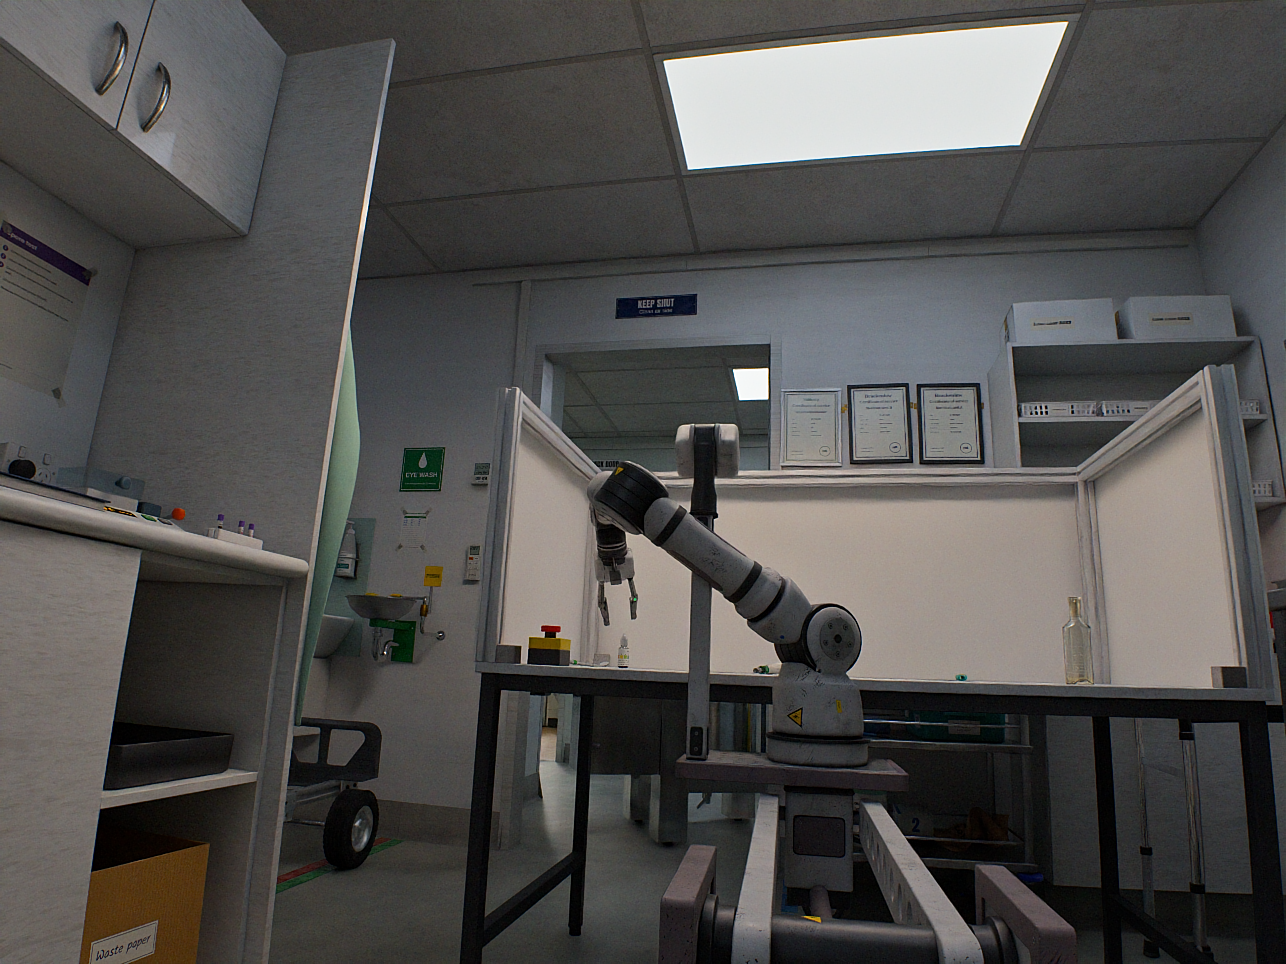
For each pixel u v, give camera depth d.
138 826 1.333
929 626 2.006
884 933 0.552
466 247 3.313
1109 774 1.795
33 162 1.377
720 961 0.551
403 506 3.293
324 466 1.452
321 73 1.704
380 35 2.159
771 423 3.033
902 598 2.038
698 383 4.797
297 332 1.537
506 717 2.980
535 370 3.308
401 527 3.270
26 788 0.872
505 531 1.520
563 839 3.078
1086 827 2.115
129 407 1.586
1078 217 2.863
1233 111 2.249
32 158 1.365
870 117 2.404
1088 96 2.248
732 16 2.051
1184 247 2.864
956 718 2.203
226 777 1.233
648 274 3.315
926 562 2.047
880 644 2.022
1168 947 1.411
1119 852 2.082
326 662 3.154
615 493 1.193
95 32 1.233
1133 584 1.718
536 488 1.814
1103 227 2.915
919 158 2.589
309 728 3.031
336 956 1.733
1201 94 2.195
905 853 0.787
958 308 2.995
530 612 1.766
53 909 0.897
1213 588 1.362
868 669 2.014
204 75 1.487
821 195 2.835
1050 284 2.941
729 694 1.361
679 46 2.163
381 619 2.948
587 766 2.070
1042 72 2.164
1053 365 2.754
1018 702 1.256
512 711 2.972
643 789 3.477
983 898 0.613
